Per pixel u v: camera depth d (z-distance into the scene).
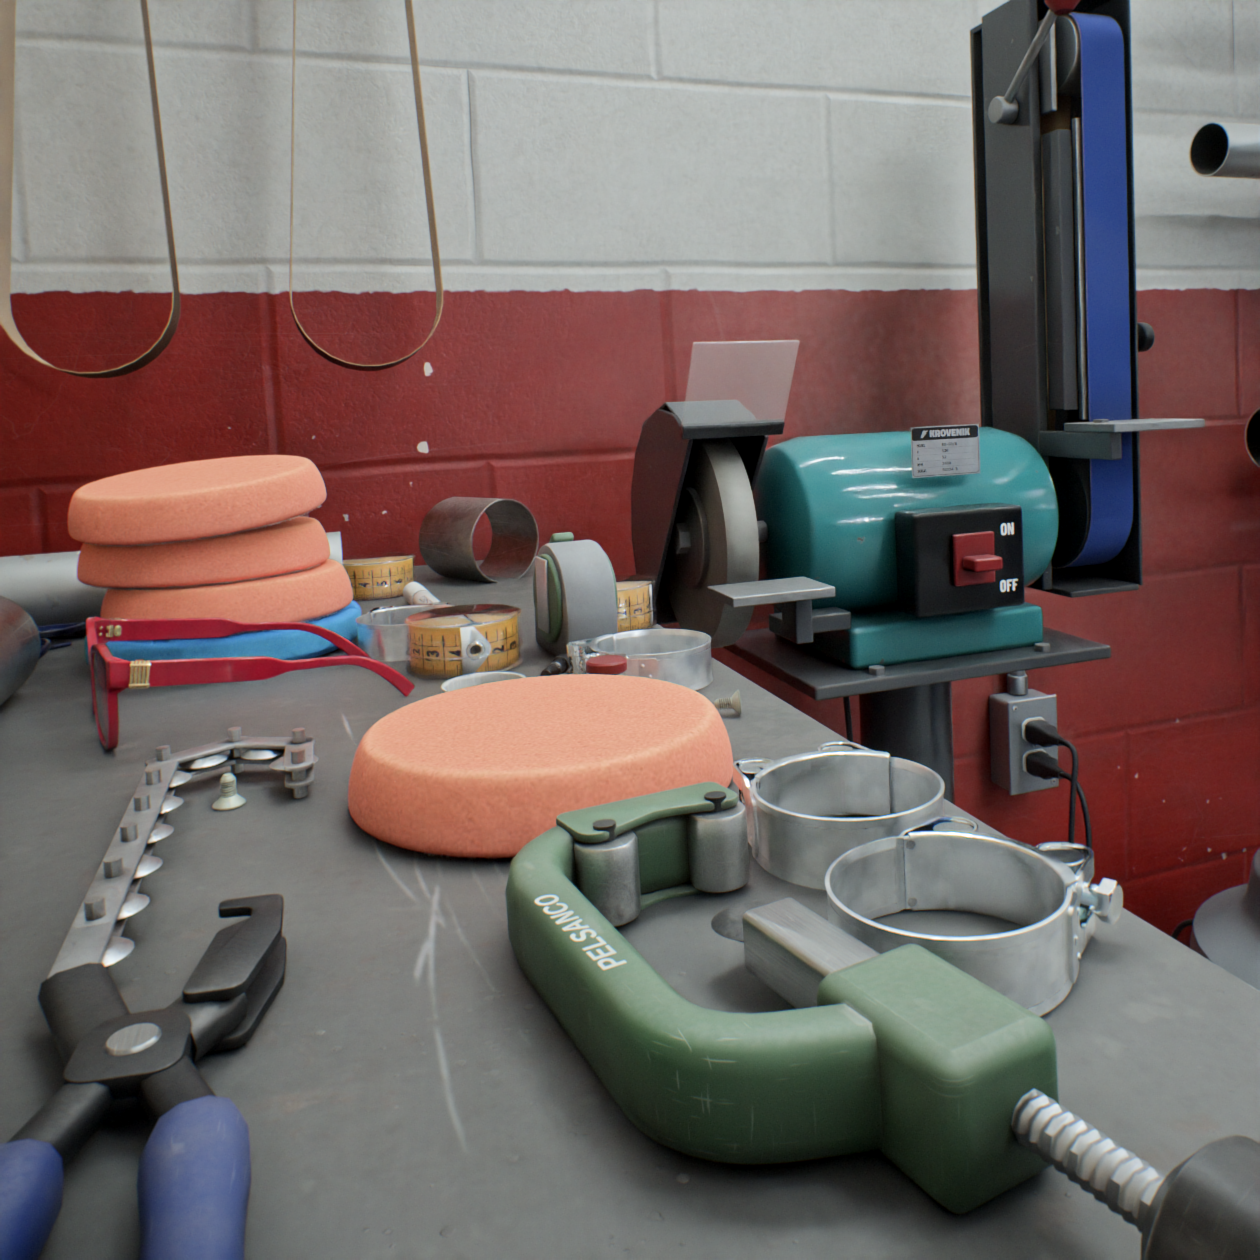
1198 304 1.455
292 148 0.965
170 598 0.654
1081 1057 0.252
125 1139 0.237
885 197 1.288
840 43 1.261
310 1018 0.281
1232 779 1.505
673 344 1.203
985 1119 0.203
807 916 0.278
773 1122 0.214
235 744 0.471
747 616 0.933
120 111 1.009
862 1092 0.215
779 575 0.996
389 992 0.293
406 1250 0.202
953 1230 0.202
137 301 1.020
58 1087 0.256
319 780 0.464
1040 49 1.072
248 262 1.051
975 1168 0.202
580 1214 0.210
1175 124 1.432
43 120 0.988
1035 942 0.268
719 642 0.958
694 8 1.198
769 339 1.243
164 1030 0.253
